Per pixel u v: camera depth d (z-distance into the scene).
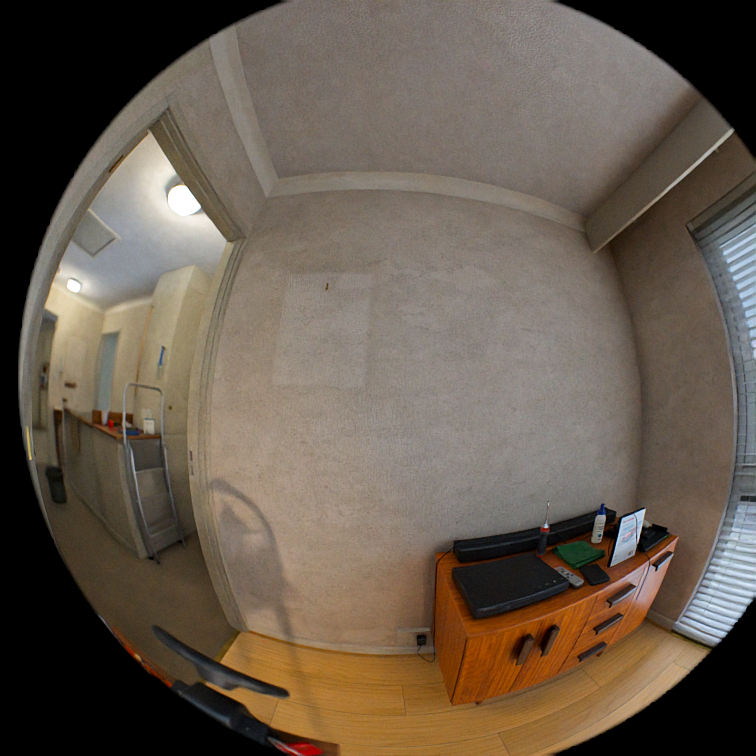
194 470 0.687
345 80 0.422
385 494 0.822
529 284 1.026
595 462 0.935
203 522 0.653
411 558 0.790
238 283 0.871
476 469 0.872
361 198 1.005
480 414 0.906
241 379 0.818
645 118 0.282
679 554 0.502
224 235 0.811
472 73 0.400
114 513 0.582
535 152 0.756
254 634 0.571
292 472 0.793
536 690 0.321
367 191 1.016
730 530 0.263
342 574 0.745
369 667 0.562
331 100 0.512
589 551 0.606
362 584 0.746
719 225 0.356
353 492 0.810
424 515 0.825
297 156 0.787
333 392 0.857
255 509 0.745
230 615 0.561
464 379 0.919
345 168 0.924
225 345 0.827
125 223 0.603
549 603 0.411
